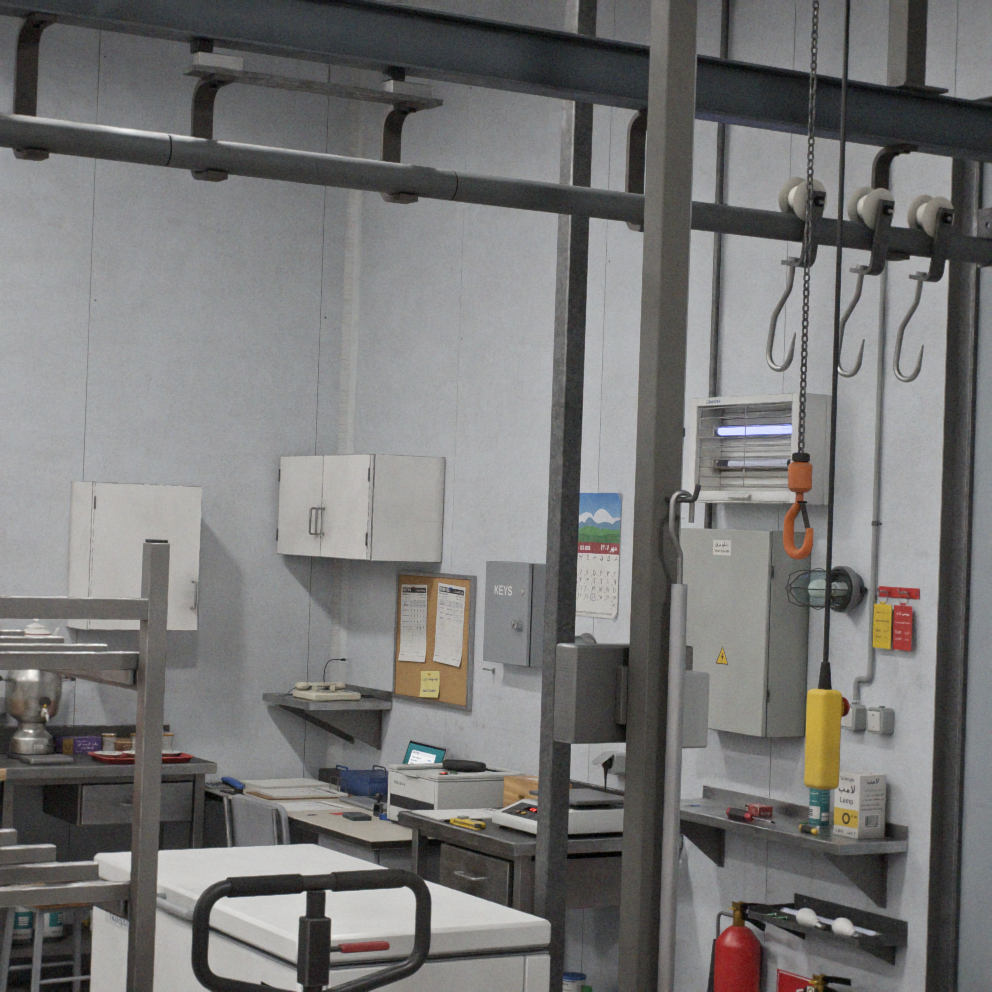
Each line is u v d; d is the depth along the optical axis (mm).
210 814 8894
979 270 6047
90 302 8634
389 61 4267
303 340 9092
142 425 8743
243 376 8958
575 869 6927
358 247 9176
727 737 6863
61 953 8105
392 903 5415
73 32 8595
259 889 3549
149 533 8481
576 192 4491
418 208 8750
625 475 7409
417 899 3708
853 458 6393
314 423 9118
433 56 4353
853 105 4880
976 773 5987
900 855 6153
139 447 8737
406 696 8632
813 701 4470
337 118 9166
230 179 8927
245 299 8962
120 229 8694
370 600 8975
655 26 3847
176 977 5520
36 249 8525
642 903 3791
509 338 8101
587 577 7579
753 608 6510
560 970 5525
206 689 8883
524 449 7979
